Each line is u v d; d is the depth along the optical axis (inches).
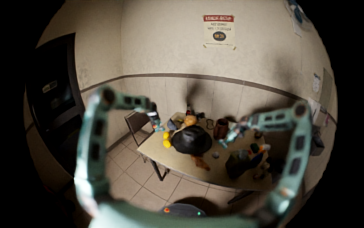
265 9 11.27
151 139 32.61
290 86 20.07
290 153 4.91
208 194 34.11
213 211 25.08
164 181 42.08
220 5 19.83
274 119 10.41
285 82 21.04
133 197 31.04
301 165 2.54
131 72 54.66
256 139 28.74
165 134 32.01
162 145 30.20
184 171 21.74
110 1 22.50
